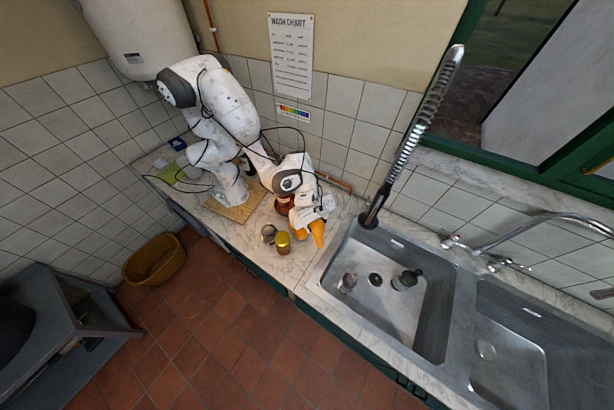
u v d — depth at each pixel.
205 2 0.769
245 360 1.271
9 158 0.839
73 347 1.128
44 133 0.904
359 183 0.994
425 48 0.505
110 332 1.097
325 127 0.879
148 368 1.243
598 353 0.642
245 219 0.962
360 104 0.712
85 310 1.335
